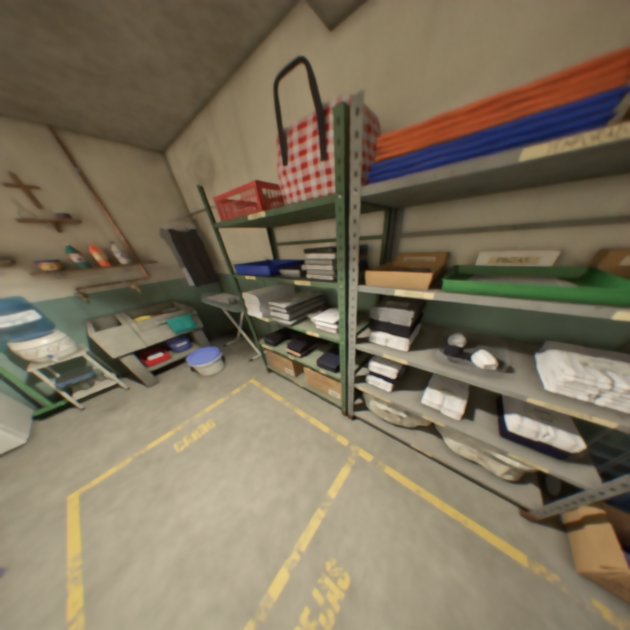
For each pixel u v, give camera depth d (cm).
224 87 106.0
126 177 160.1
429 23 57.2
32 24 72.2
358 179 53.0
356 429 125.4
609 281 47.1
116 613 67.1
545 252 61.5
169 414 147.6
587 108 31.1
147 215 176.8
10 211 126.3
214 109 117.2
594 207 56.7
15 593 72.7
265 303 128.9
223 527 85.9
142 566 76.8
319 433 124.6
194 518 89.4
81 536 86.3
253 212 90.3
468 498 89.4
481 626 60.4
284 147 68.2
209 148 136.4
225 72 97.9
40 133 125.9
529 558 72.1
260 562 75.7
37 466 117.2
